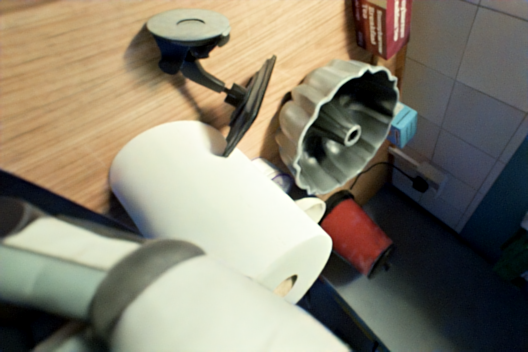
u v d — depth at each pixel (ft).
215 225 0.877
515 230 2.606
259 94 1.012
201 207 0.915
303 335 0.187
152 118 1.114
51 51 0.844
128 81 0.996
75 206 4.000
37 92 0.870
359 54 1.830
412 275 3.117
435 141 2.535
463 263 3.169
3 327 4.294
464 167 2.482
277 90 1.485
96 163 1.068
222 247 0.839
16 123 0.879
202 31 0.899
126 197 1.045
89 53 0.895
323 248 1.051
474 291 3.008
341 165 2.039
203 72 1.046
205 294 0.194
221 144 1.170
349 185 2.870
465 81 1.922
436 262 3.185
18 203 0.249
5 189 3.436
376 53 1.675
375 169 3.166
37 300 0.217
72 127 0.964
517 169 2.139
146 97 1.060
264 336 0.176
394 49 1.646
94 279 0.213
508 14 1.500
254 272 0.791
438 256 3.221
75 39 0.861
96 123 1.001
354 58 1.814
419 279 3.091
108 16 0.881
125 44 0.939
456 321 2.863
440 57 1.942
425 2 1.774
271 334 0.178
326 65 1.569
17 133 0.892
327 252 1.109
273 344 0.174
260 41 1.264
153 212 0.959
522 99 1.728
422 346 2.759
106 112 1.002
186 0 0.991
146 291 0.199
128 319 0.190
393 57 2.156
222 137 1.254
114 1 0.873
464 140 2.274
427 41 1.936
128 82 0.998
